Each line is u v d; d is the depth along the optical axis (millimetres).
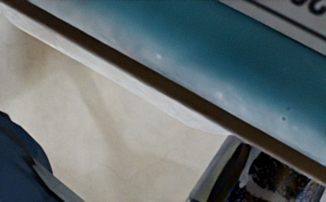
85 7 85
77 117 1808
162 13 81
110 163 1772
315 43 75
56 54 1839
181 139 1721
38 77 1850
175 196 1715
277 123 79
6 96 1875
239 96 79
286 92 76
